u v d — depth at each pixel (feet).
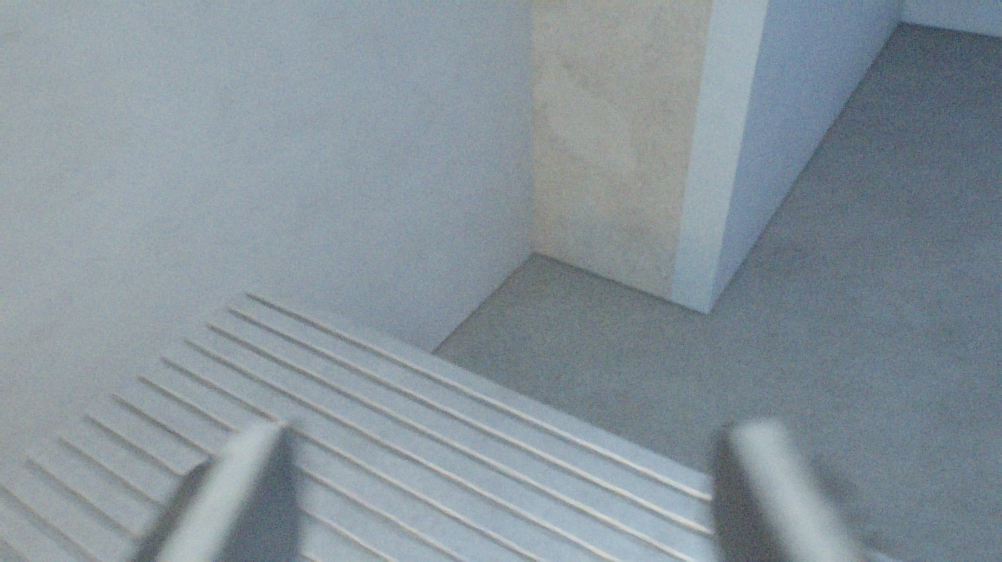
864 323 6.994
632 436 6.047
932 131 9.811
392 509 2.183
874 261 7.715
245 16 3.965
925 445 5.882
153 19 3.538
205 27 3.786
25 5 3.055
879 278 7.499
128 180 3.704
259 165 4.385
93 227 3.629
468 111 6.057
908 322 6.985
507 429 2.401
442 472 2.288
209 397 2.554
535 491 2.261
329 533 2.172
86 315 3.753
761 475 0.309
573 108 6.689
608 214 7.142
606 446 2.335
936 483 5.606
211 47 3.853
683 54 5.825
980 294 7.259
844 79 9.621
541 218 7.669
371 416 2.463
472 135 6.226
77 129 3.404
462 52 5.721
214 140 4.058
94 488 2.276
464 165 6.274
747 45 5.508
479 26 5.798
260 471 0.312
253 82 4.151
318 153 4.765
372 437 2.413
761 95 6.035
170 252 4.056
